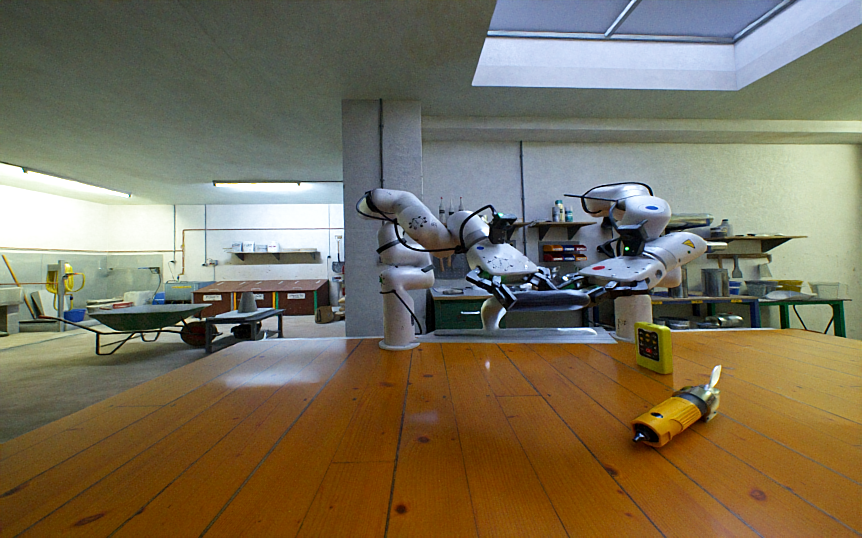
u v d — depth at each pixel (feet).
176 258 17.917
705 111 7.592
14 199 13.674
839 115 7.918
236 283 17.321
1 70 5.617
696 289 8.679
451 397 1.657
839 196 9.046
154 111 7.182
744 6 5.817
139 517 0.894
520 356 2.354
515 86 6.382
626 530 0.827
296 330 12.366
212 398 1.690
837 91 6.765
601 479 1.020
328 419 1.442
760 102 7.193
